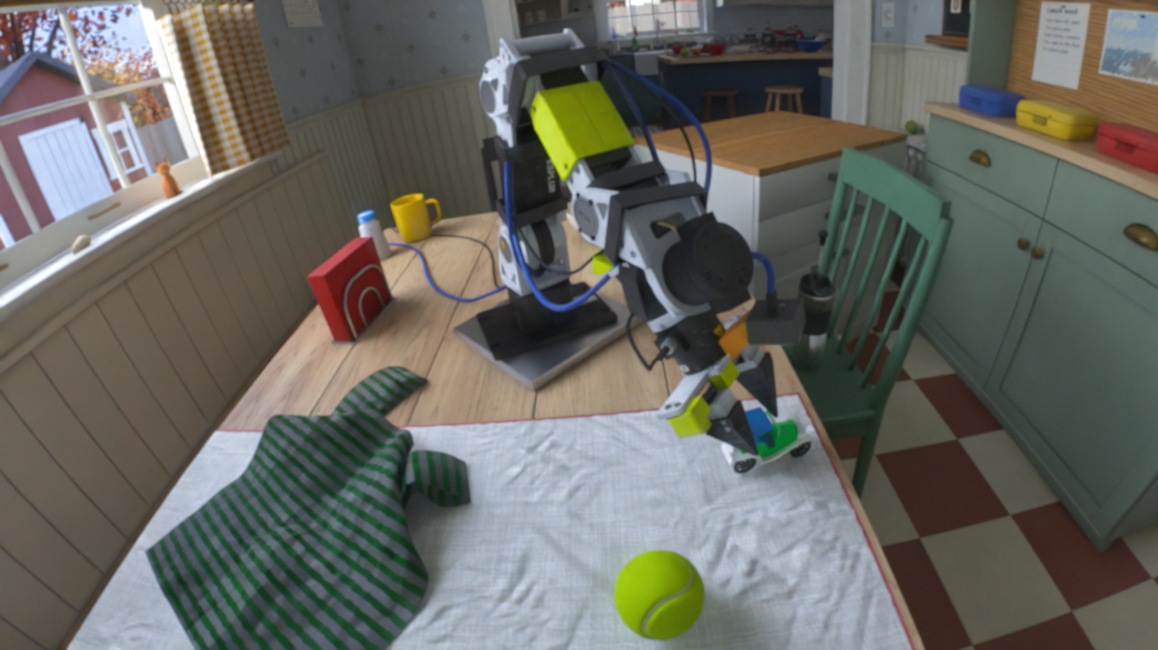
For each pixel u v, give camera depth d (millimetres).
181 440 979
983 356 1303
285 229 1491
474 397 609
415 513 459
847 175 975
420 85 2042
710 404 400
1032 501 1032
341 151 1905
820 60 3689
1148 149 685
